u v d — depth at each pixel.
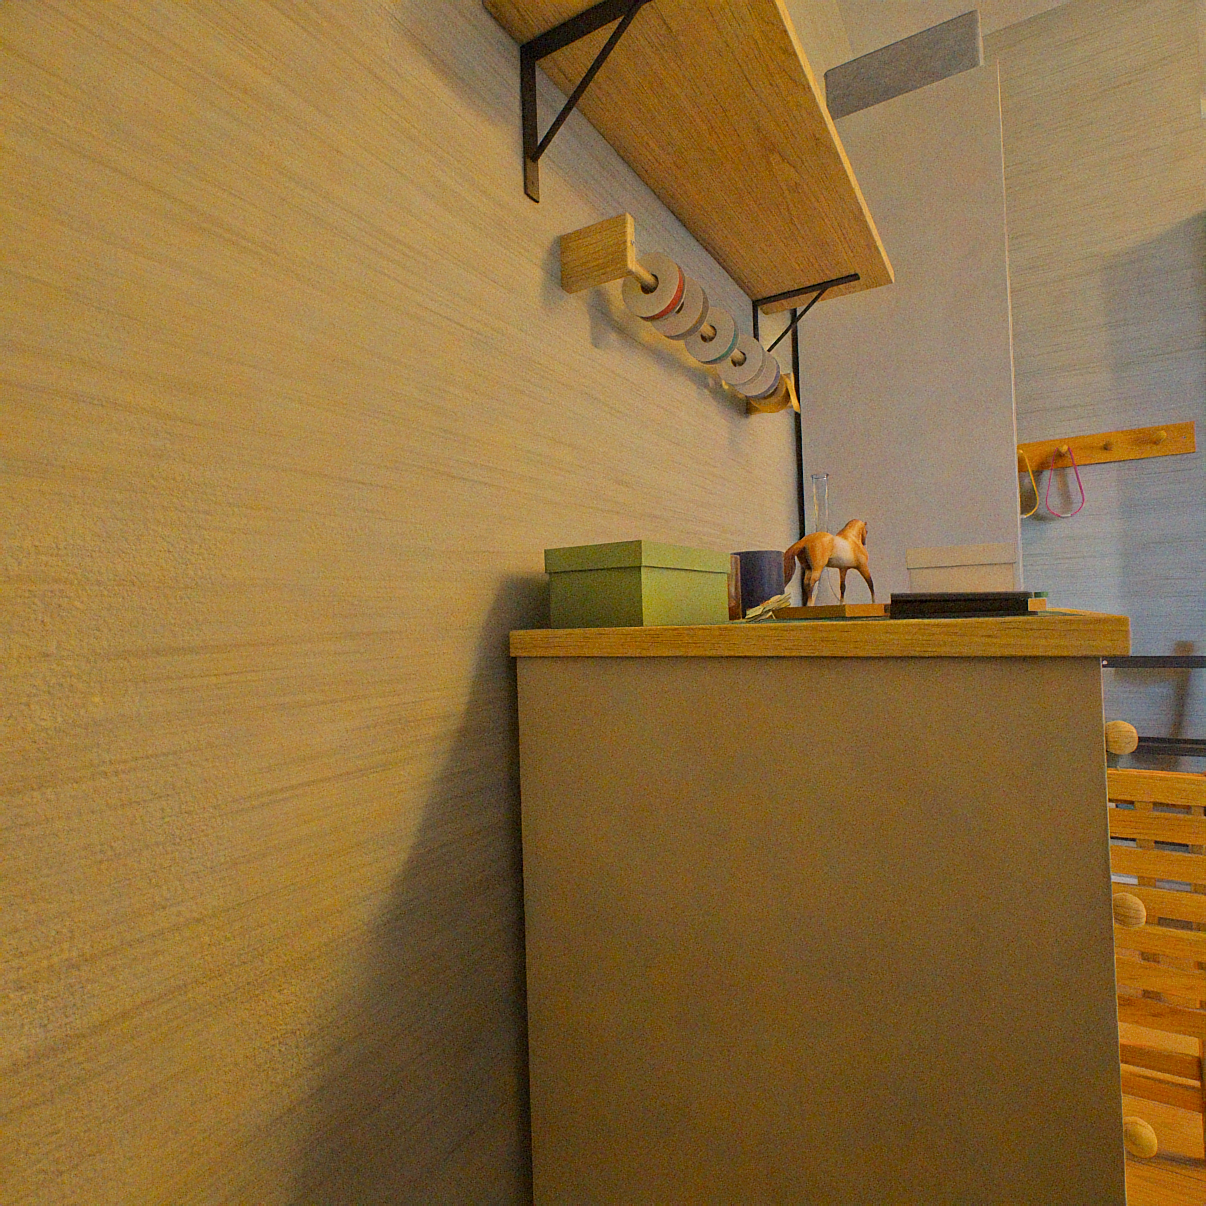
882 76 1.586
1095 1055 0.436
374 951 0.531
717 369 1.112
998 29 2.279
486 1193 0.625
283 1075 0.464
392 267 0.572
